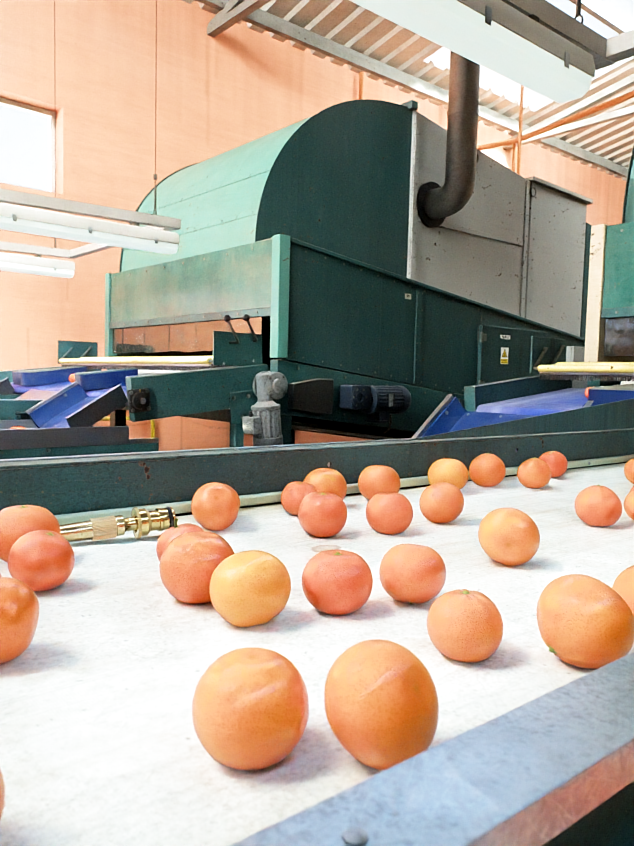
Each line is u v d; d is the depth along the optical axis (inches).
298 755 13.72
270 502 39.88
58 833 11.28
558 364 116.13
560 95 61.57
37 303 214.59
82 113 219.91
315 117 142.91
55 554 22.96
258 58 259.95
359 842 8.58
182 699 15.94
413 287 149.87
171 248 127.63
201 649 18.83
